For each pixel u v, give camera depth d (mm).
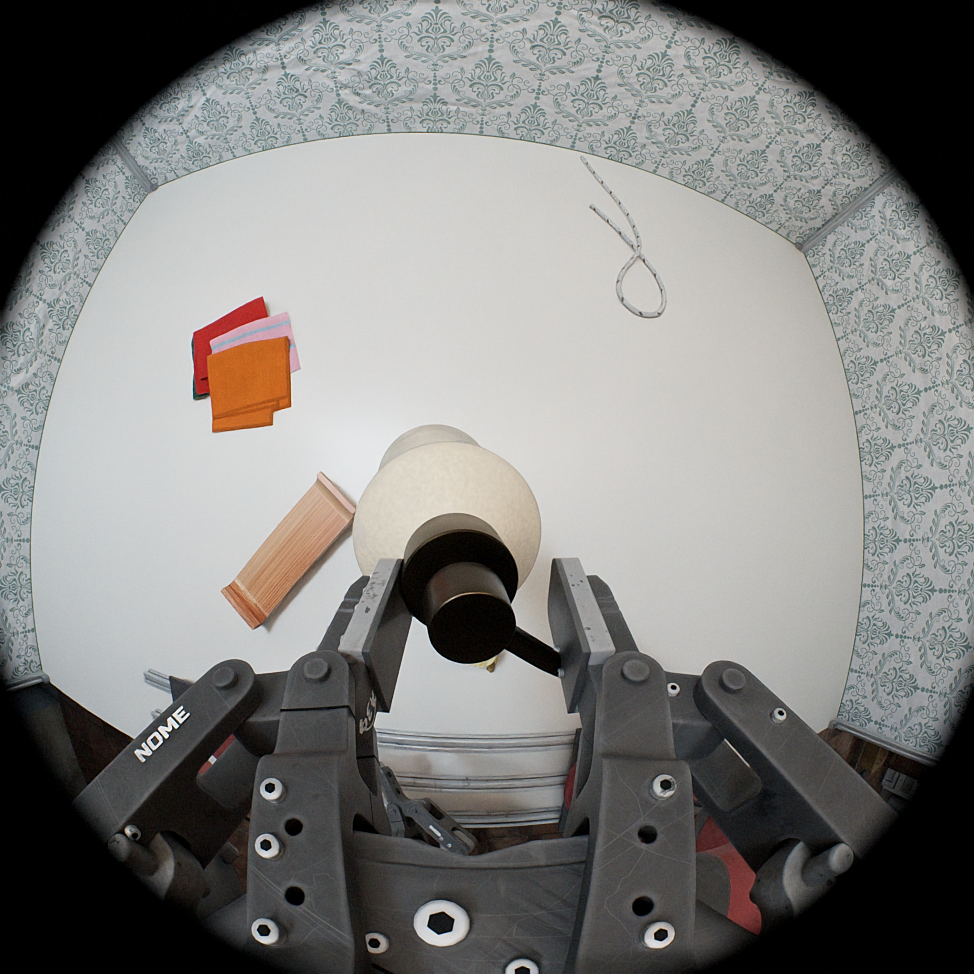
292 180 455
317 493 388
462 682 404
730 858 101
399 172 476
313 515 385
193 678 358
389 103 409
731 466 476
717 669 52
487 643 70
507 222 481
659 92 329
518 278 469
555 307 469
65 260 269
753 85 225
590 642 63
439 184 479
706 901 72
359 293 441
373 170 472
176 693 328
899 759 1125
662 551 448
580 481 445
